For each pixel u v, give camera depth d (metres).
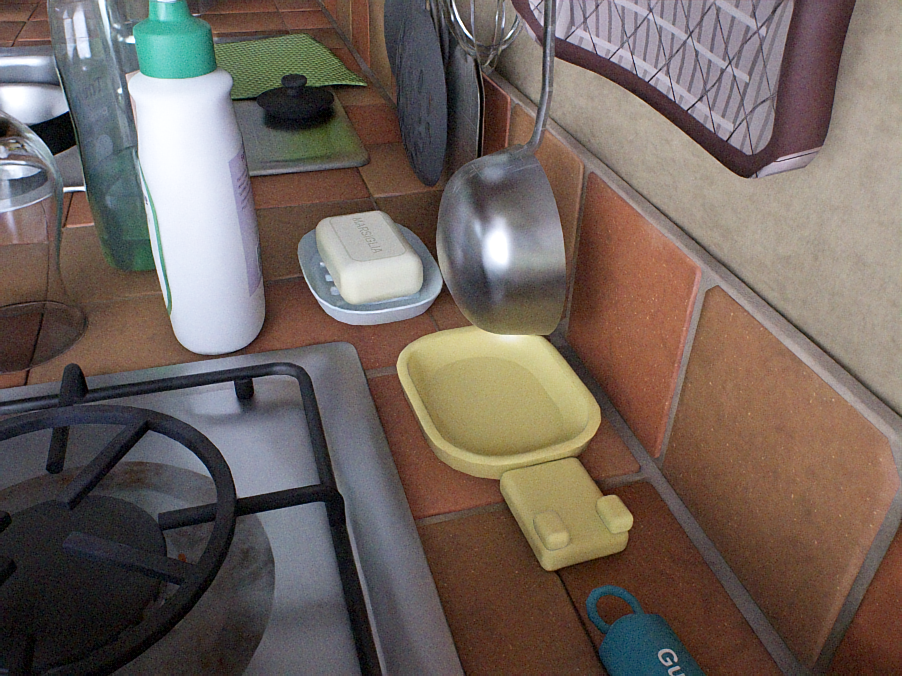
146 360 0.398
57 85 0.852
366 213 0.466
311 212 0.544
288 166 0.597
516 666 0.261
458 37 0.379
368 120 0.702
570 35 0.325
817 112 0.199
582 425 0.348
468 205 0.307
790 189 0.252
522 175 0.305
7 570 0.237
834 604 0.241
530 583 0.289
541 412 0.362
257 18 1.014
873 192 0.220
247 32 0.952
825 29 0.186
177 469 0.326
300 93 0.700
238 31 0.961
